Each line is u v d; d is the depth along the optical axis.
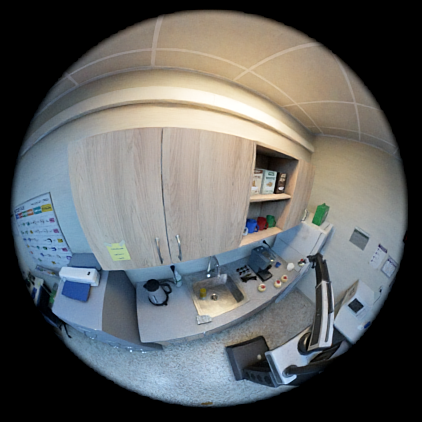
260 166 0.916
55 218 0.378
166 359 0.548
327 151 0.992
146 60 0.249
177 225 0.490
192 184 0.450
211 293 1.040
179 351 0.707
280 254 1.390
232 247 0.687
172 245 0.518
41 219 0.274
